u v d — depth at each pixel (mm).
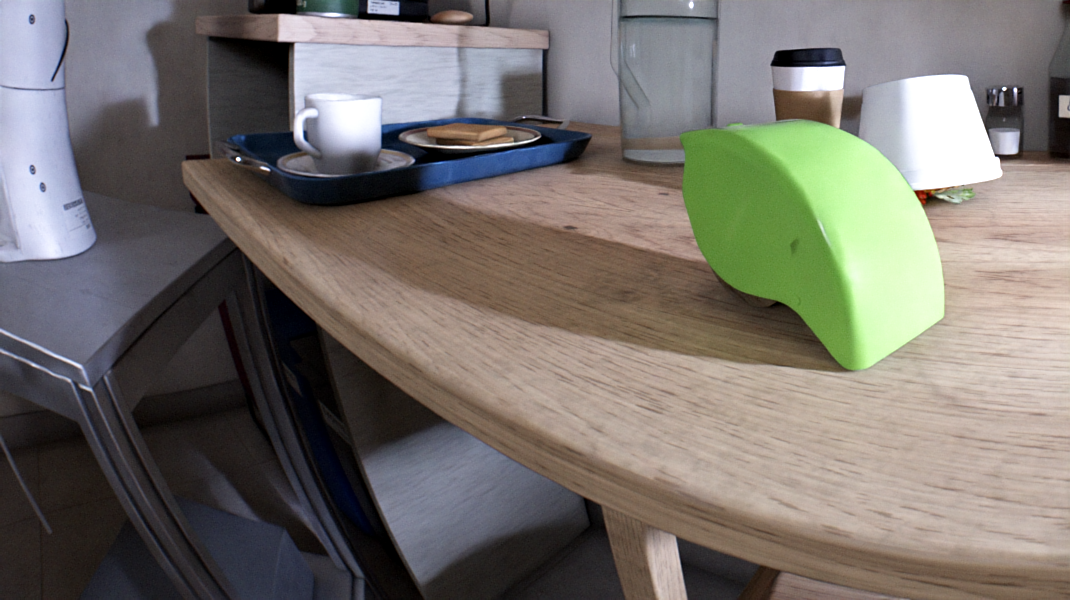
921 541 94
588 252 275
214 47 593
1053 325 196
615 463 118
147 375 146
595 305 213
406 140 444
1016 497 105
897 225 206
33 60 150
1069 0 527
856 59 643
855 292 177
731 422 141
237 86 628
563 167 473
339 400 408
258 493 439
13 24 126
